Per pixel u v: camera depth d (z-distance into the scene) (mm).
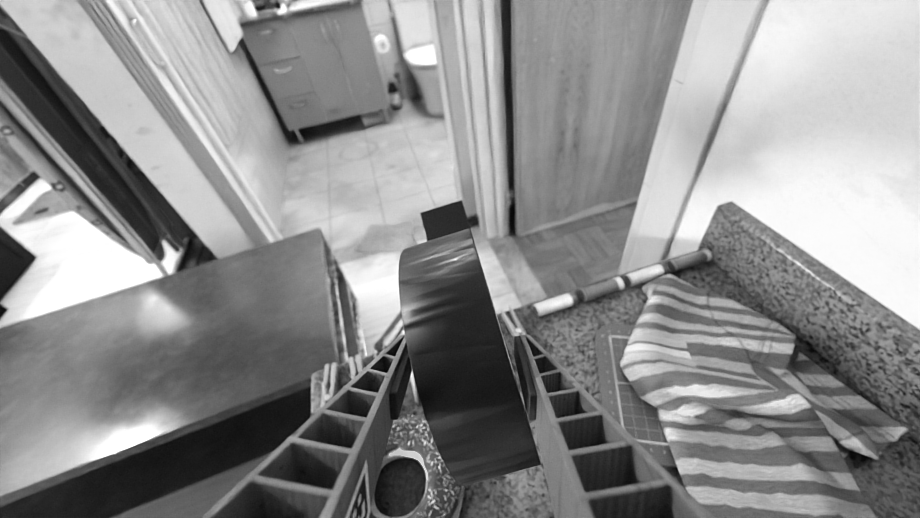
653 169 513
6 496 789
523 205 1664
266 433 1091
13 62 1215
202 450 1078
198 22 1608
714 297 396
